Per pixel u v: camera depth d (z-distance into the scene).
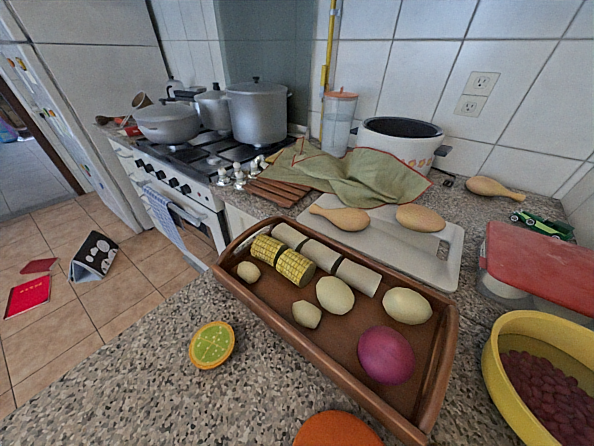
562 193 0.635
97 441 0.233
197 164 0.836
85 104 1.216
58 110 1.149
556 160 0.610
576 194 0.587
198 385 0.273
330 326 0.327
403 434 0.222
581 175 0.595
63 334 1.168
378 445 0.219
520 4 0.518
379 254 0.443
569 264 0.358
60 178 2.525
